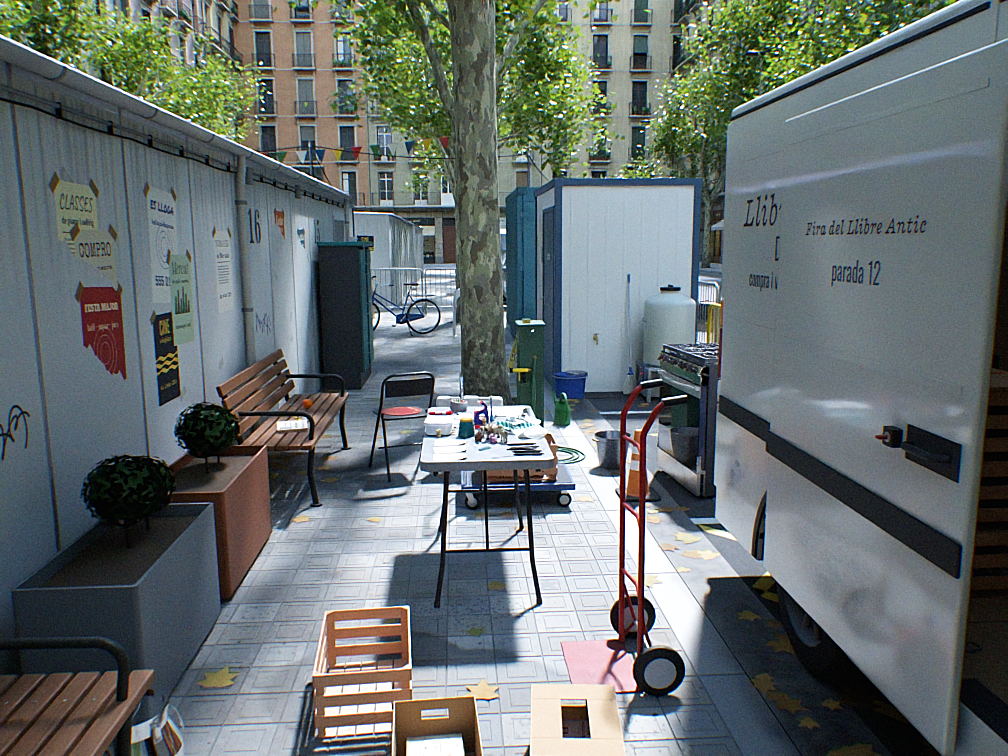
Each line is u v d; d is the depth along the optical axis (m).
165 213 4.507
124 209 3.948
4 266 2.887
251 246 6.409
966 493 1.992
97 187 3.653
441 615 3.721
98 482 3.090
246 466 4.190
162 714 2.460
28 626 2.726
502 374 8.163
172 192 4.624
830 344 2.699
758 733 2.812
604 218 8.907
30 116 3.083
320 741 2.784
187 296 4.851
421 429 7.434
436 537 4.705
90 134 3.592
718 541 4.610
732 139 3.772
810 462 2.841
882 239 2.360
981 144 1.911
